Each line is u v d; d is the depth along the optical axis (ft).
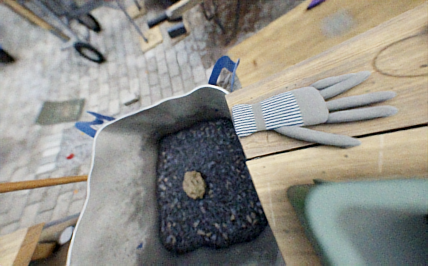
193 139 3.147
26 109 6.800
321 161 0.792
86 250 1.752
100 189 1.984
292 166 0.819
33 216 4.809
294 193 0.639
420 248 0.642
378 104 0.813
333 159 0.782
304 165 0.806
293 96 0.865
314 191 0.378
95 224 1.903
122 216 2.183
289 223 0.753
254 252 1.904
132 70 5.917
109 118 2.224
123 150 2.465
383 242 0.660
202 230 2.512
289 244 0.735
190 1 3.434
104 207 2.007
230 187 2.554
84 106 6.014
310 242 0.697
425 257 0.636
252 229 2.295
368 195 0.353
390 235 0.661
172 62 5.386
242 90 1.084
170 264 2.222
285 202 0.780
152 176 3.084
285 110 0.855
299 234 0.734
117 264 1.970
